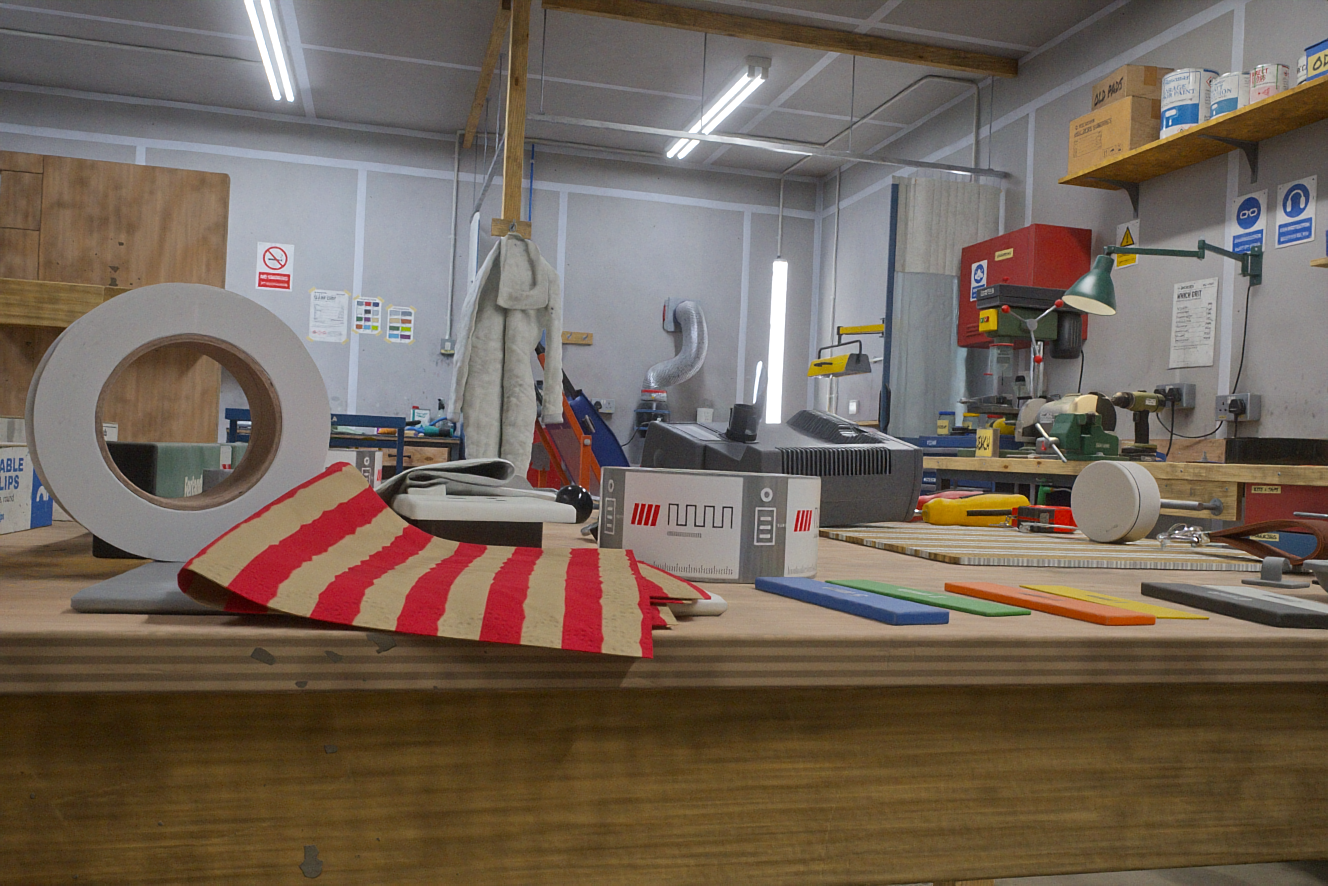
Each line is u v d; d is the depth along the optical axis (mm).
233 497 418
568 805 343
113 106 6063
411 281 6475
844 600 407
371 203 6415
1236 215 3611
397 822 330
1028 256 4321
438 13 4717
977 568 617
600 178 6759
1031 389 3990
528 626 331
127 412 898
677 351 6890
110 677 300
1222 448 3601
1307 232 3328
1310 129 3339
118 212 895
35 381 395
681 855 353
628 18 4487
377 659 318
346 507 424
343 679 315
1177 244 3880
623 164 6796
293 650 312
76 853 308
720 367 6962
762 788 360
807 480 506
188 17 4895
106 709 310
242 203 6235
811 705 364
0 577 395
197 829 316
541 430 5750
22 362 878
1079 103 4476
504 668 327
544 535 710
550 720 342
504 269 4243
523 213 6640
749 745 358
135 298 397
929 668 363
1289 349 3378
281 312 6292
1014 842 383
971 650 366
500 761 338
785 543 495
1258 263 3509
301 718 323
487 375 4251
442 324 6522
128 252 897
